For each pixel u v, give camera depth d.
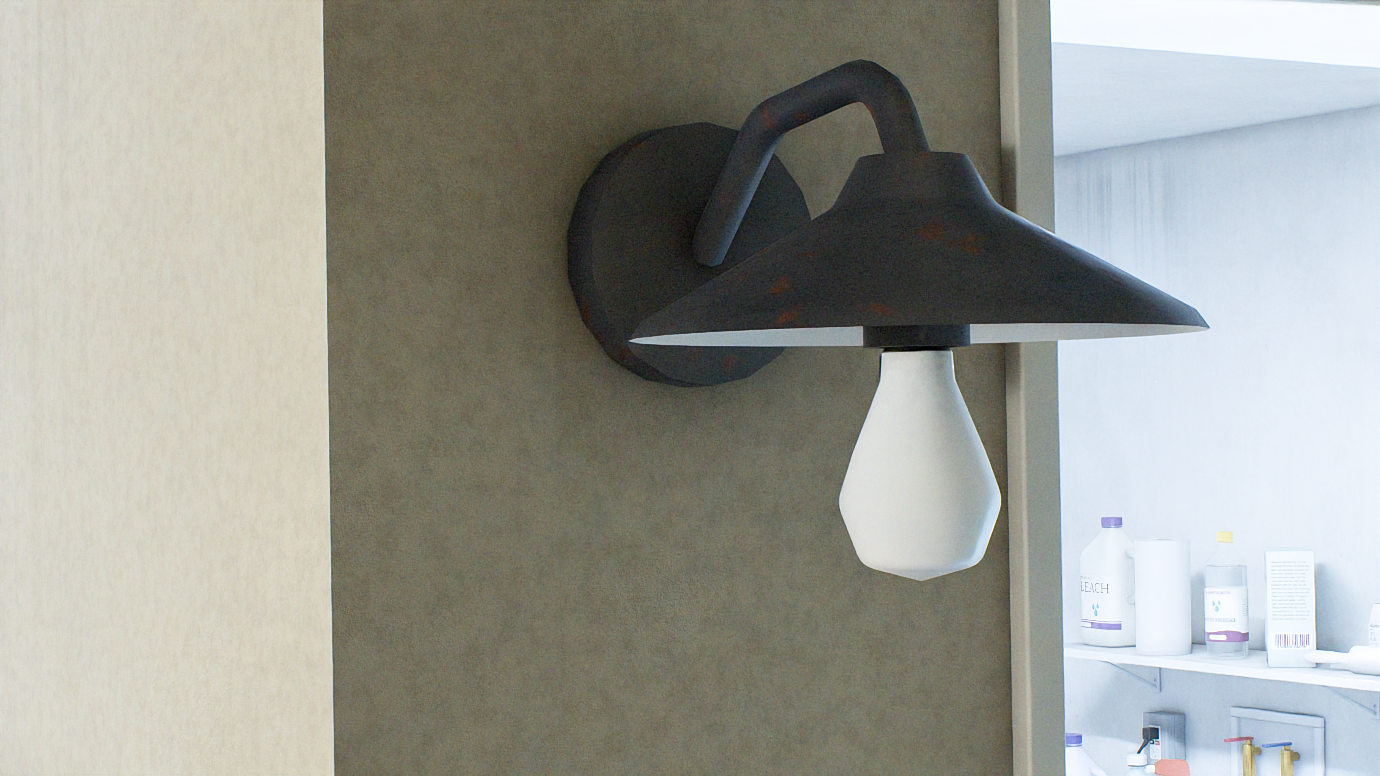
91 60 1.246
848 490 0.902
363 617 0.984
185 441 1.126
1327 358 4.935
